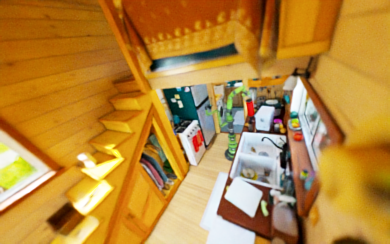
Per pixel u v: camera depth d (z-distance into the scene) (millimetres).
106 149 1521
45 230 1347
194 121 2669
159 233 1870
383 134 278
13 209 1160
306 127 1403
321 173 337
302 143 1253
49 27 1283
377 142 292
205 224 1826
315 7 595
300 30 661
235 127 3679
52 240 1397
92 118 1663
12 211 1156
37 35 1220
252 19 686
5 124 1089
